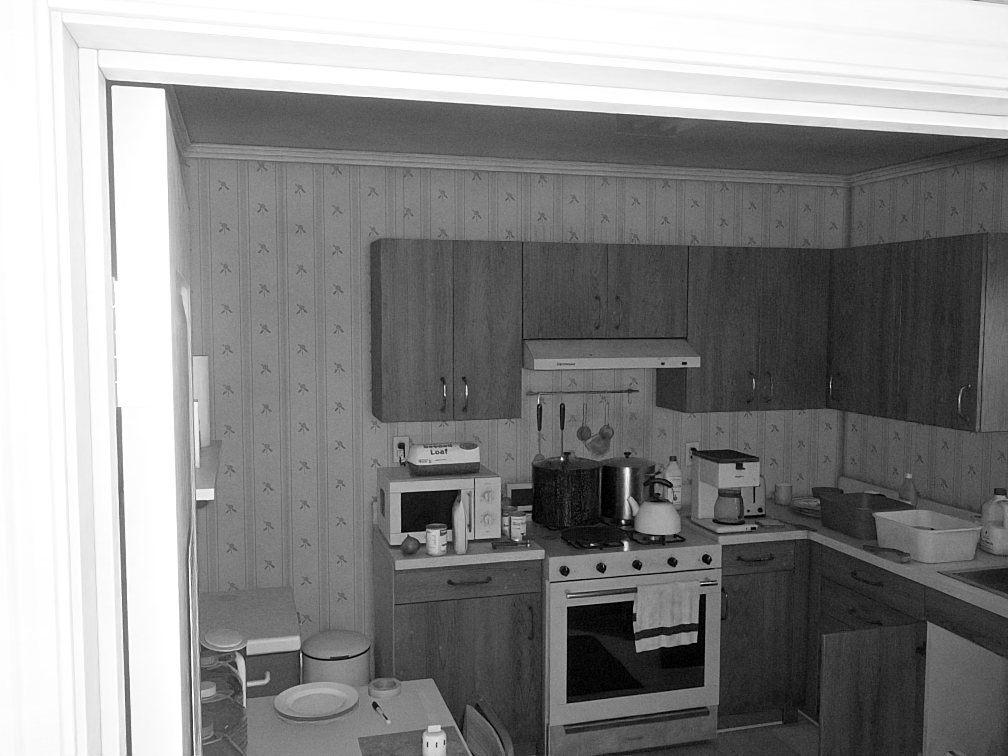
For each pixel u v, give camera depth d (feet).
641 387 14.252
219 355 12.483
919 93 2.173
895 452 14.092
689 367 13.315
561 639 11.804
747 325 13.526
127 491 2.129
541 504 12.868
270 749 7.485
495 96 2.056
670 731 12.381
